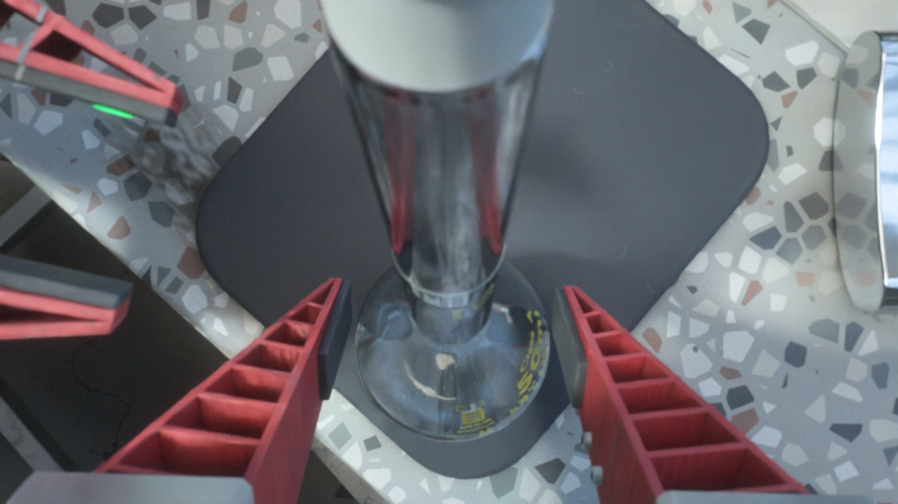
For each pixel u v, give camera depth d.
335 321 0.137
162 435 0.096
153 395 1.173
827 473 0.217
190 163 0.226
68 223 1.193
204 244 0.222
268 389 0.113
